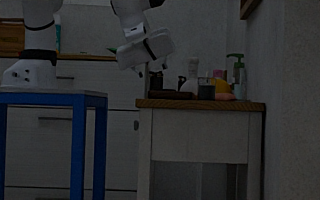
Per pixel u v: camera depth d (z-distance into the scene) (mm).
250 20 3213
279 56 2325
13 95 3187
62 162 4323
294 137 2245
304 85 2248
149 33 4582
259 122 2604
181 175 4562
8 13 4597
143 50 3165
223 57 4573
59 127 4327
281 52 2285
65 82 4331
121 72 4328
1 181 3545
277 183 2280
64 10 4592
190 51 4577
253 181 2600
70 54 4356
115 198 4314
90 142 4323
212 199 3728
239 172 3480
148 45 3159
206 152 2608
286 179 2243
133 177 4315
